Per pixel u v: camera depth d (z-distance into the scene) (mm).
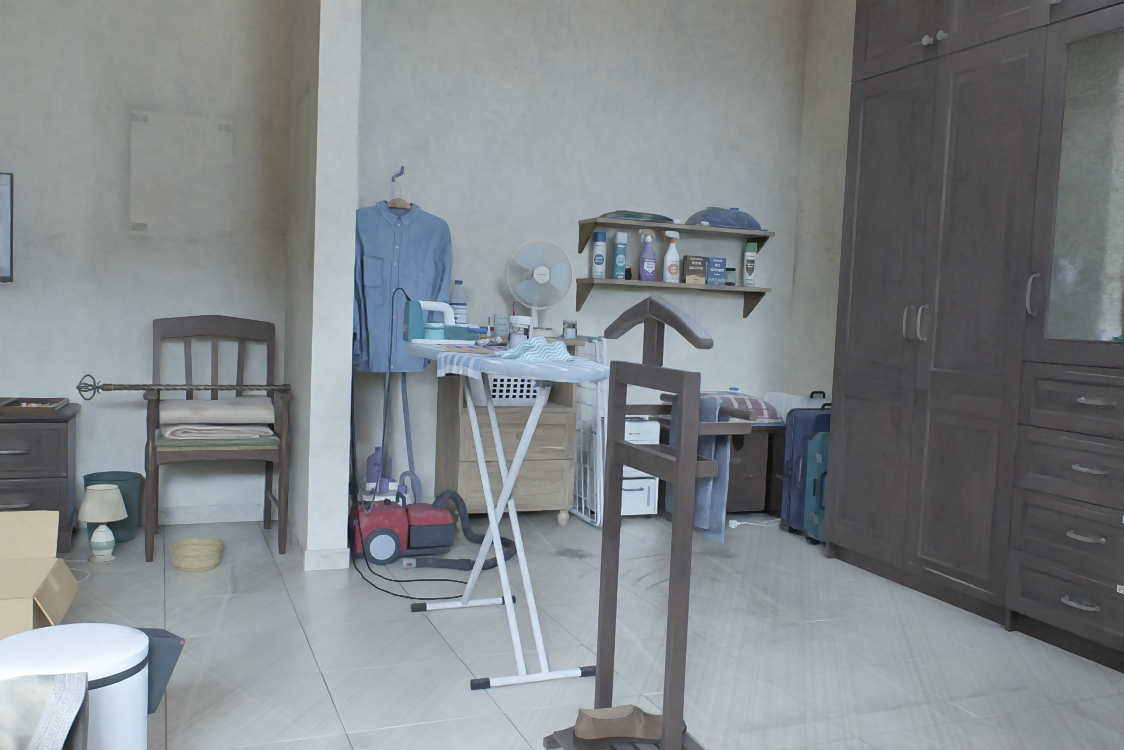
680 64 5173
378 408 4695
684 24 5163
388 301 4292
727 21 5262
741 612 3440
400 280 4304
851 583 3879
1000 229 3380
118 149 4169
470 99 4747
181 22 4223
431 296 4370
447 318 3578
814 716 2571
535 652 2956
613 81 5032
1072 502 3098
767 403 5087
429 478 4822
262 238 4425
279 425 4521
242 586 3494
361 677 2702
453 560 3821
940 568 3618
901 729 2513
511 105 4830
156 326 4130
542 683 2717
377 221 4230
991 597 3394
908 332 3788
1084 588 3063
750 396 5092
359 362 4273
